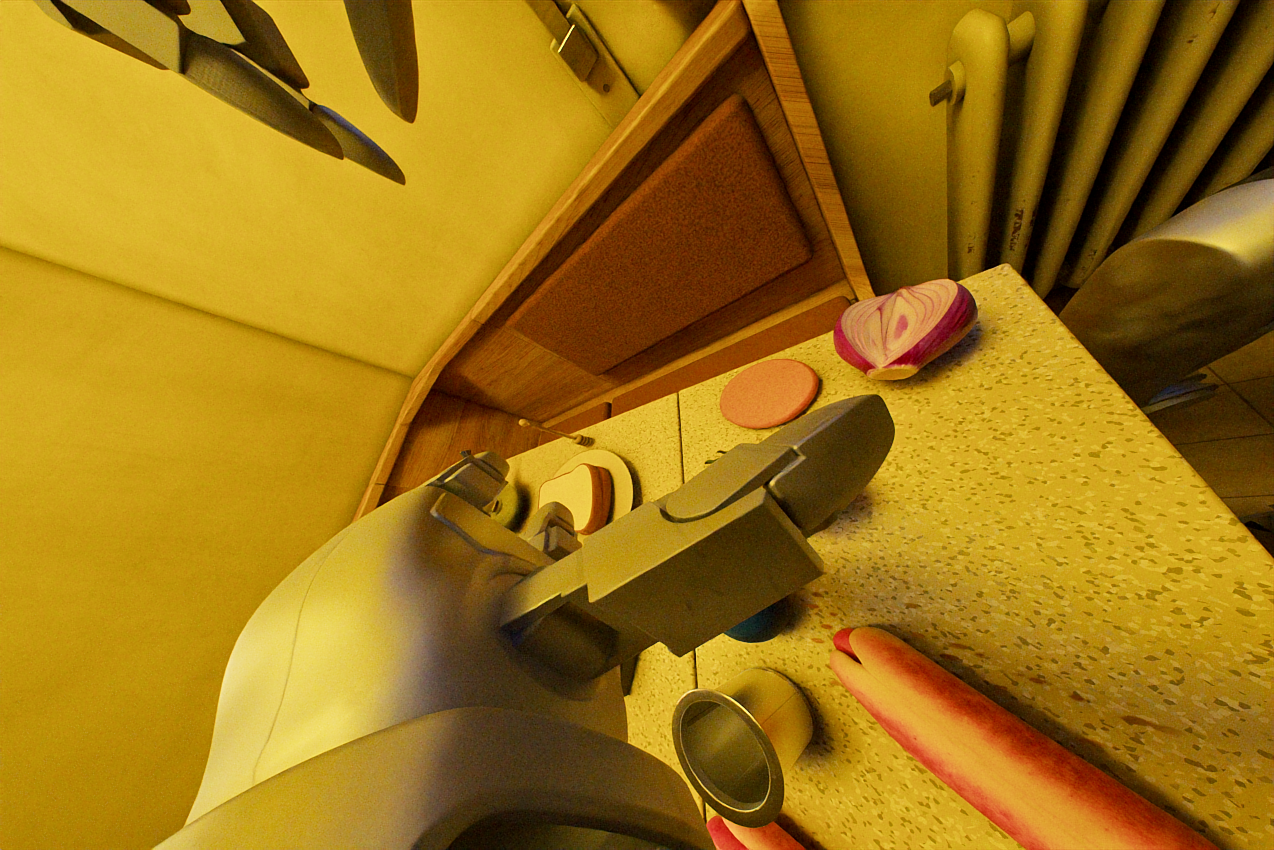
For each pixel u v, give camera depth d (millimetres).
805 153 396
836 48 382
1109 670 132
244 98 101
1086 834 104
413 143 471
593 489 351
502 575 70
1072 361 170
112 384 672
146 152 482
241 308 794
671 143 427
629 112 420
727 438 301
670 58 389
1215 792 111
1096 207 472
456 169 503
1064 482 157
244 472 766
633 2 350
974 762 122
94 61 392
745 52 349
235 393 796
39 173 509
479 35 372
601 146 458
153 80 408
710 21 330
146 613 618
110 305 703
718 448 304
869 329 201
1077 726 132
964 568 169
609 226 522
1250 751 109
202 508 705
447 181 520
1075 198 438
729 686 184
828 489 61
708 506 54
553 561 105
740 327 780
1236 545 123
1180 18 302
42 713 525
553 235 538
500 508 466
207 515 707
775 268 578
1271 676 111
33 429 595
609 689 61
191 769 601
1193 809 112
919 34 371
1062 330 176
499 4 351
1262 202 171
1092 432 157
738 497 54
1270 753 107
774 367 279
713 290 630
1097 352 261
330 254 649
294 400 872
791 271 588
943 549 177
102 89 416
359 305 784
